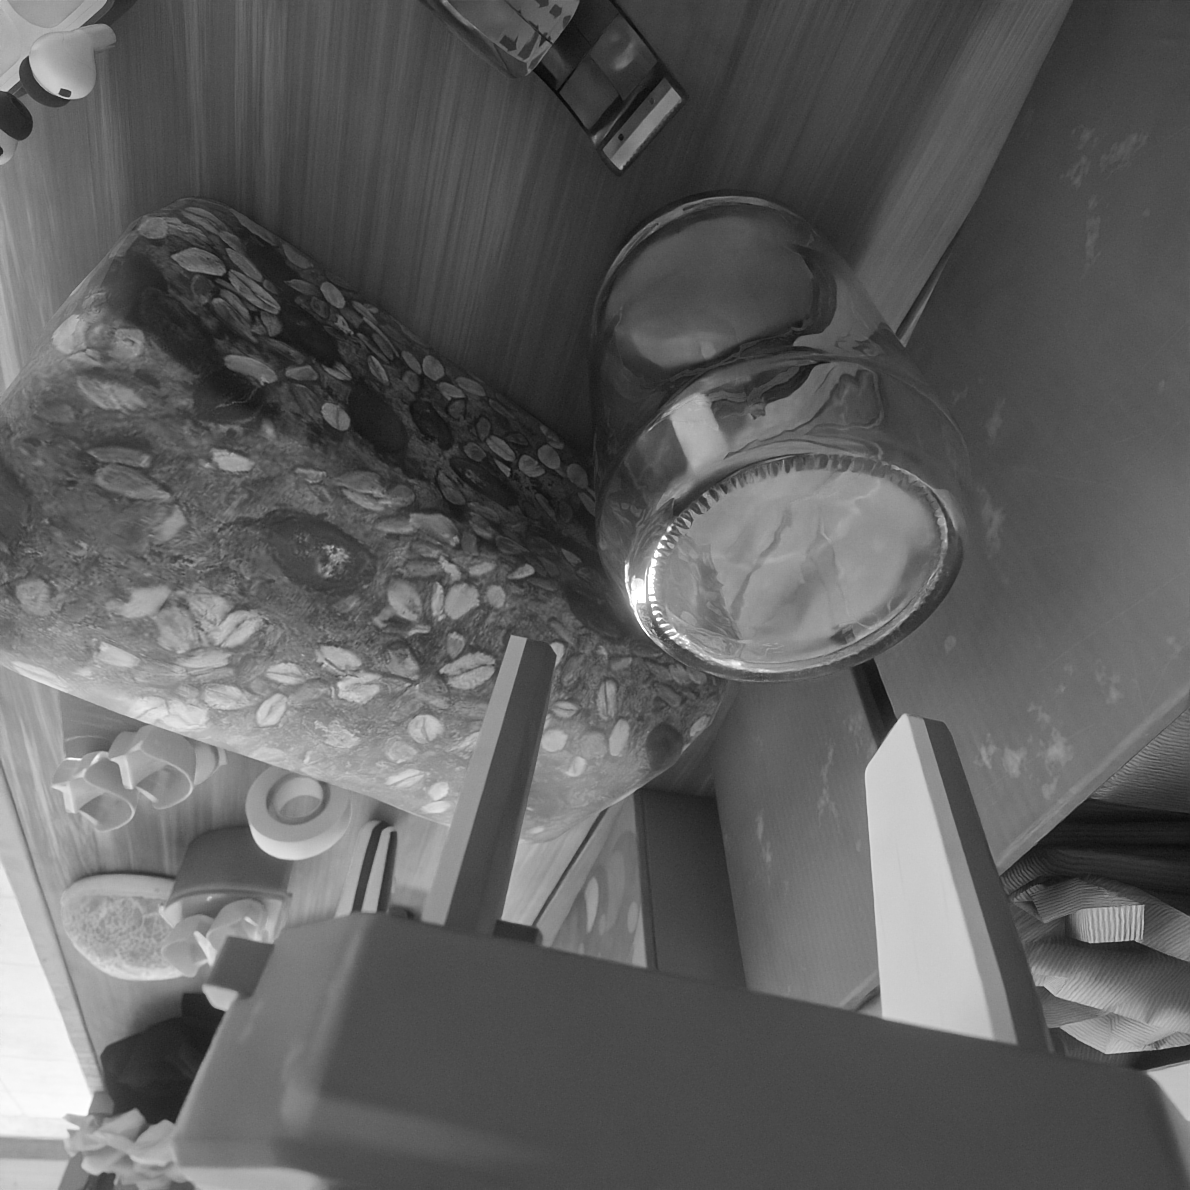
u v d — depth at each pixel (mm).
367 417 223
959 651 235
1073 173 210
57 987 690
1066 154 214
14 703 424
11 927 2094
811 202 255
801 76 231
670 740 273
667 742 273
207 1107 83
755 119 239
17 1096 3136
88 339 181
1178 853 256
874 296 277
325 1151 73
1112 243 193
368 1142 74
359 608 212
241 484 196
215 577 202
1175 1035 241
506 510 243
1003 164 241
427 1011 82
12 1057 2812
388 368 249
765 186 252
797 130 241
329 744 247
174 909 490
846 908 282
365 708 233
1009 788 207
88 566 195
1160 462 172
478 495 237
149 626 208
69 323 184
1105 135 200
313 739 246
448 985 84
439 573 218
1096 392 193
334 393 219
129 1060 709
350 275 269
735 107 237
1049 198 218
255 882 485
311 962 89
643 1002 86
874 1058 85
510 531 237
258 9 219
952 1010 109
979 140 244
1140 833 261
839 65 230
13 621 206
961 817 126
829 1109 81
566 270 269
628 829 481
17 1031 2632
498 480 254
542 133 241
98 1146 744
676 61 228
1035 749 199
